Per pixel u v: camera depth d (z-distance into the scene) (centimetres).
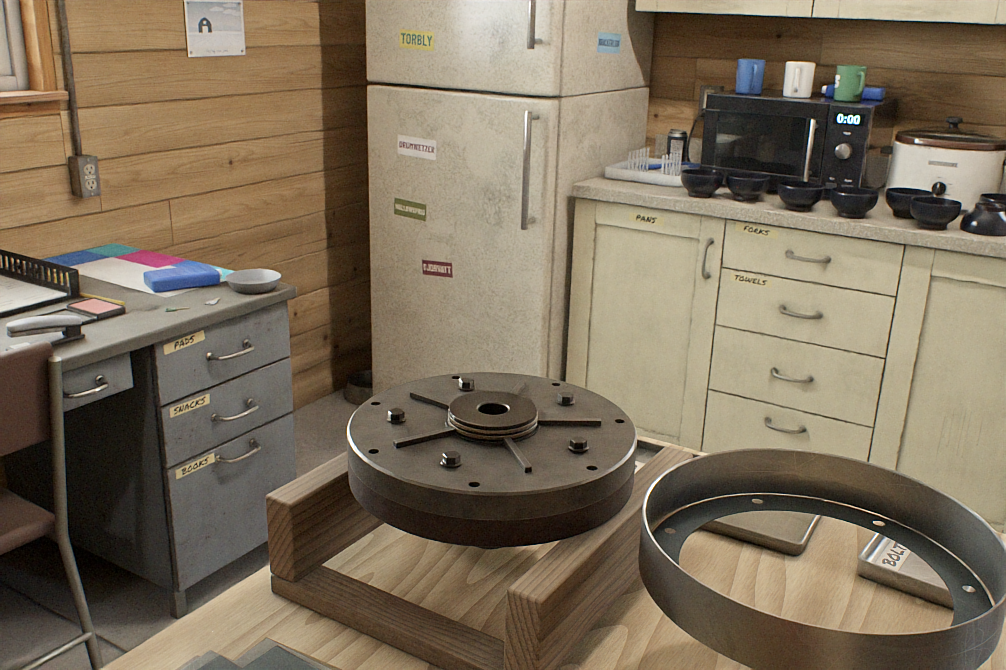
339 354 360.8
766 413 273.6
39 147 242.4
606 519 80.6
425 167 300.1
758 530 99.2
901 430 254.3
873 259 246.4
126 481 220.9
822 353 260.2
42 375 170.9
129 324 201.4
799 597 88.5
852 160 262.5
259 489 238.2
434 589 88.1
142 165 269.7
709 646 65.3
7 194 237.7
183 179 282.9
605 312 293.8
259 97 301.5
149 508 218.8
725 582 90.5
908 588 89.1
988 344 237.8
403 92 296.8
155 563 223.7
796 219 251.7
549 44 266.1
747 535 96.9
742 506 84.0
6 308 207.3
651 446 115.5
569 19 269.9
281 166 315.7
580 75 281.9
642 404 295.6
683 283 277.4
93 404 219.6
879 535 96.5
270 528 84.3
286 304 233.3
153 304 214.8
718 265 269.3
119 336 194.2
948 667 62.0
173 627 81.6
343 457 90.8
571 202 293.1
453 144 292.1
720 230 266.2
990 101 274.8
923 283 241.4
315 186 331.3
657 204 271.5
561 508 76.7
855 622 85.1
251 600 85.6
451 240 302.3
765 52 304.7
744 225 262.1
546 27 265.2
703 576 91.4
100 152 257.6
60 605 231.9
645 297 285.1
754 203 264.0
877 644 60.1
